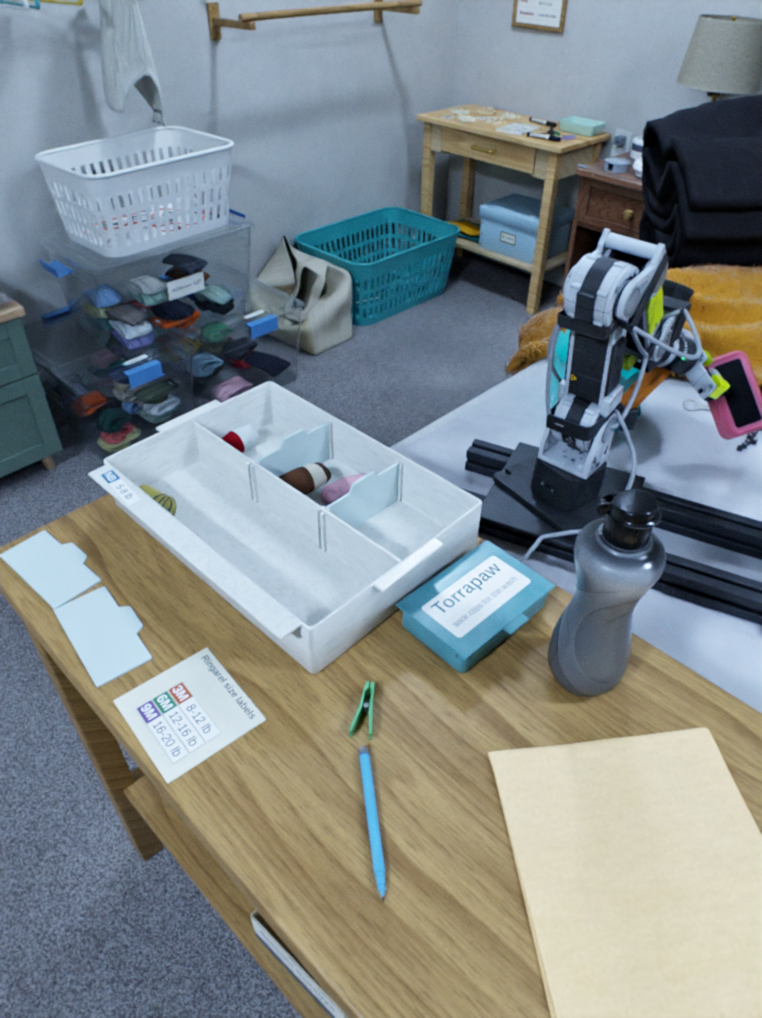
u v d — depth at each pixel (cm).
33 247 216.9
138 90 206.8
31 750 141.6
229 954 114.3
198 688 66.4
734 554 104.3
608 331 83.9
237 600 65.9
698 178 160.4
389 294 283.7
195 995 109.6
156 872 124.1
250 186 262.3
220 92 236.4
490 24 285.4
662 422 130.8
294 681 67.3
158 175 184.9
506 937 50.5
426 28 285.1
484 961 49.3
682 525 106.5
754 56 209.2
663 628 93.4
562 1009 46.7
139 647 69.7
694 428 129.5
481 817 57.4
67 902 119.7
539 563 102.4
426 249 284.6
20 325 180.2
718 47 208.9
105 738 102.2
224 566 69.2
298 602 74.4
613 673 62.6
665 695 66.6
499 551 76.4
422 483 82.9
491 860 54.8
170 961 113.2
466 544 79.0
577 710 65.3
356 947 49.9
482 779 60.0
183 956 113.9
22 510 197.5
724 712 65.2
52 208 215.5
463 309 298.7
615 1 248.1
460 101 312.3
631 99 260.5
